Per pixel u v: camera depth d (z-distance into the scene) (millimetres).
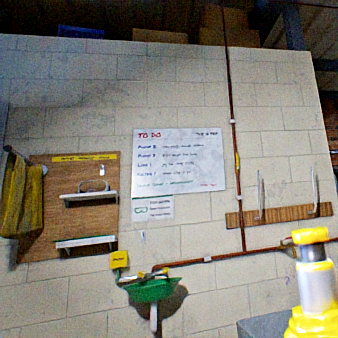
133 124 2319
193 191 2270
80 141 2177
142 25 4019
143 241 2083
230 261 2195
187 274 2092
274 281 2235
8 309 1777
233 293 2133
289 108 2751
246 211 2319
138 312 1945
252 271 2215
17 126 2097
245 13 3420
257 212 2340
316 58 5398
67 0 3506
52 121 2169
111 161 2174
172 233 2149
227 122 2539
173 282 1776
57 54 2331
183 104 2483
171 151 2320
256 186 2429
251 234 2298
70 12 3674
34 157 2049
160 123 2379
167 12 3848
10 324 1759
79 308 1869
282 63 2891
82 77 2327
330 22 4520
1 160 2007
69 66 2327
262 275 2225
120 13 3763
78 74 2326
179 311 2009
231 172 2410
